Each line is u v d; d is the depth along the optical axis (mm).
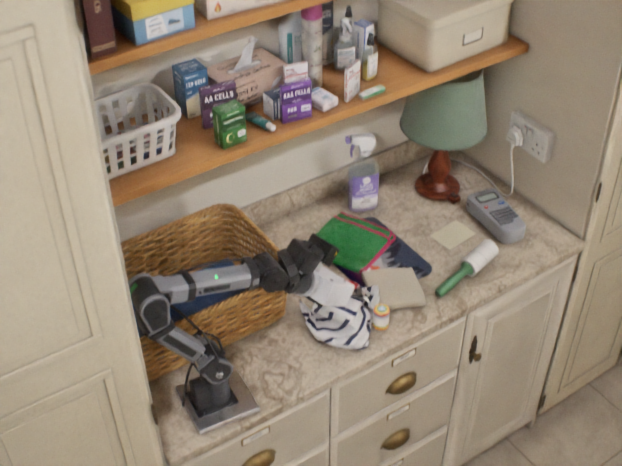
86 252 1438
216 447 1969
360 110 2103
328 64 2244
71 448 1678
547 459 2939
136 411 1733
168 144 1906
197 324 2019
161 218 2297
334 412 2175
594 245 2490
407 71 2215
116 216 2206
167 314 1713
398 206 2565
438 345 2278
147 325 1703
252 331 2178
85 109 1290
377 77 2192
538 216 2526
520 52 2332
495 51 2300
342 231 2462
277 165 2435
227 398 1988
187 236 2299
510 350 2543
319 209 2556
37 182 1304
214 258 2385
